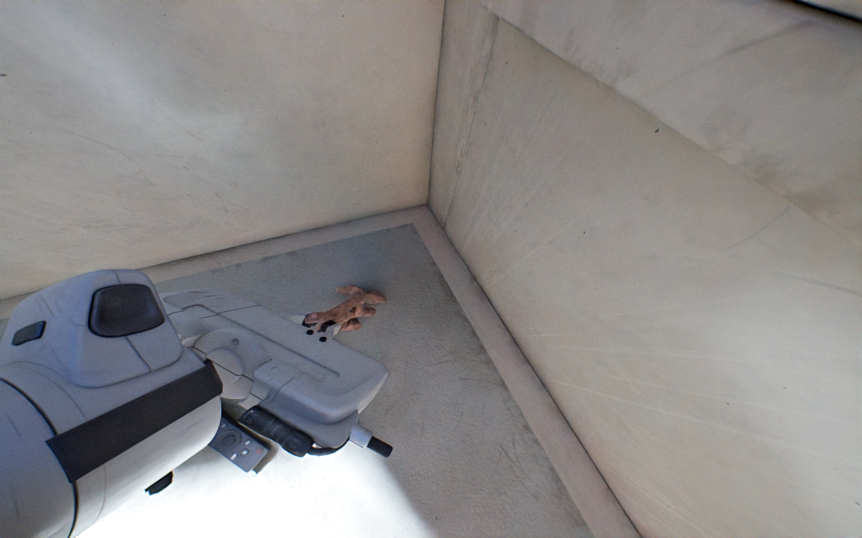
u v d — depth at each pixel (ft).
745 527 0.502
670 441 0.588
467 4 0.598
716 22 0.241
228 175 1.001
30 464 0.236
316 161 1.063
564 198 0.575
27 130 0.676
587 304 0.652
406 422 1.063
